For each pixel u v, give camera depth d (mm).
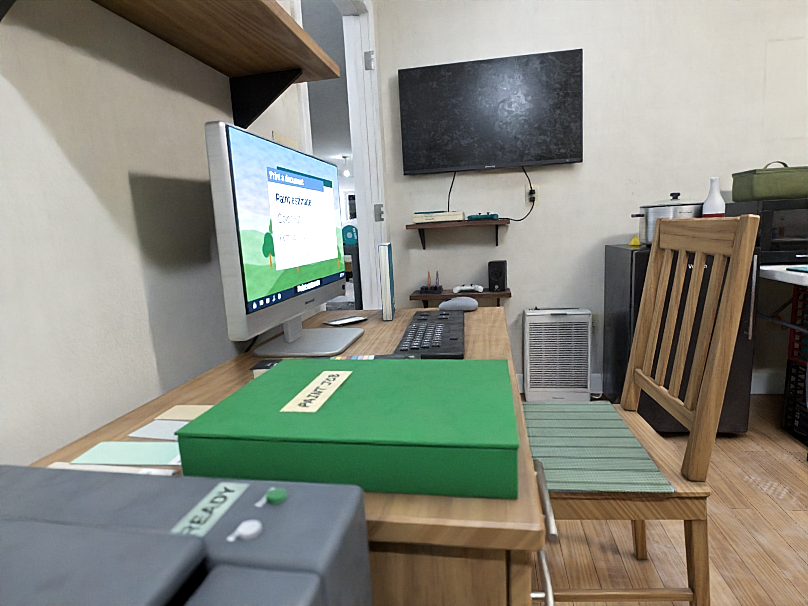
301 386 561
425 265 2627
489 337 971
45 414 568
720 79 2210
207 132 683
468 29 2371
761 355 2395
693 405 917
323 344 950
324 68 984
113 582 232
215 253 942
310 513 318
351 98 2313
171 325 805
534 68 2283
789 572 1206
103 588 228
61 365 592
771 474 1668
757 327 2375
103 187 666
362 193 2387
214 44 826
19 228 541
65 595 224
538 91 2299
